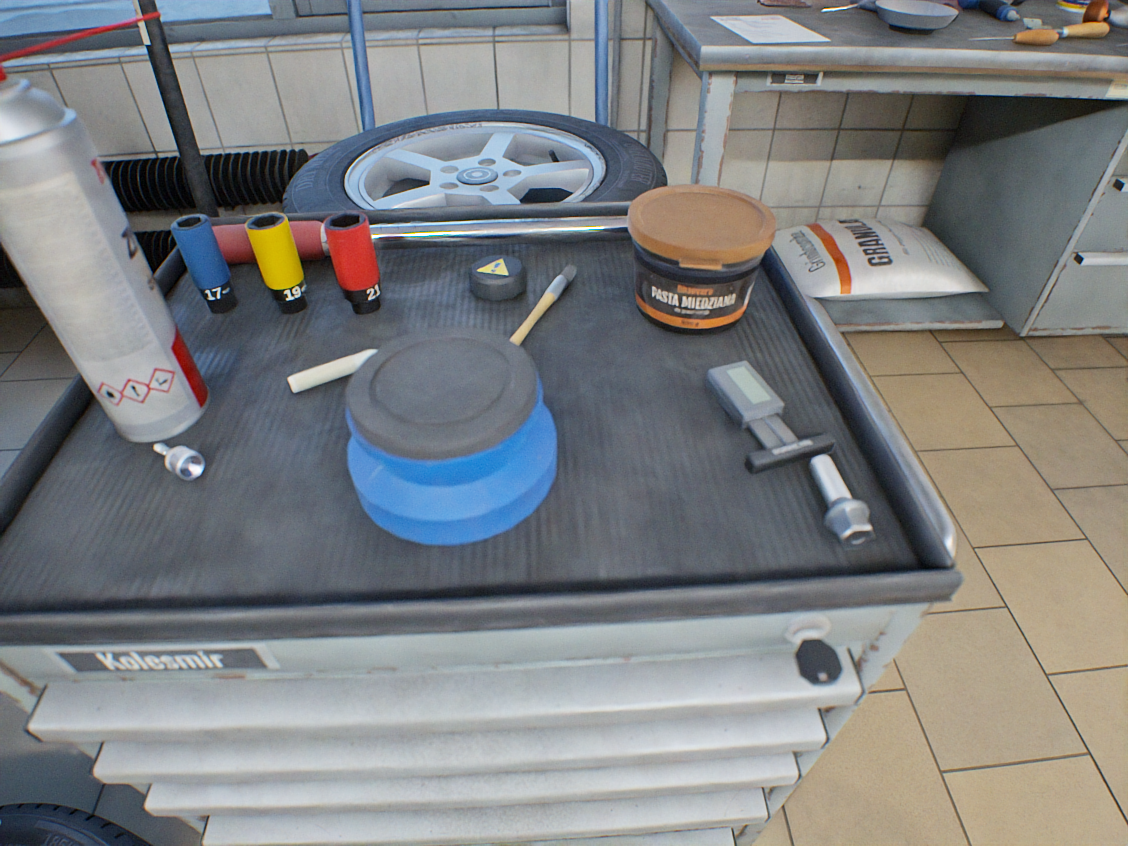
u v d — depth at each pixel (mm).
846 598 324
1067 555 1359
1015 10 1252
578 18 1643
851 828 991
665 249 447
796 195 2013
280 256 491
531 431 384
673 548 358
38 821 833
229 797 437
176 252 576
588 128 1134
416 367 367
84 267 340
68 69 1633
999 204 1630
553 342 498
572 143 1114
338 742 400
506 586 342
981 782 1033
